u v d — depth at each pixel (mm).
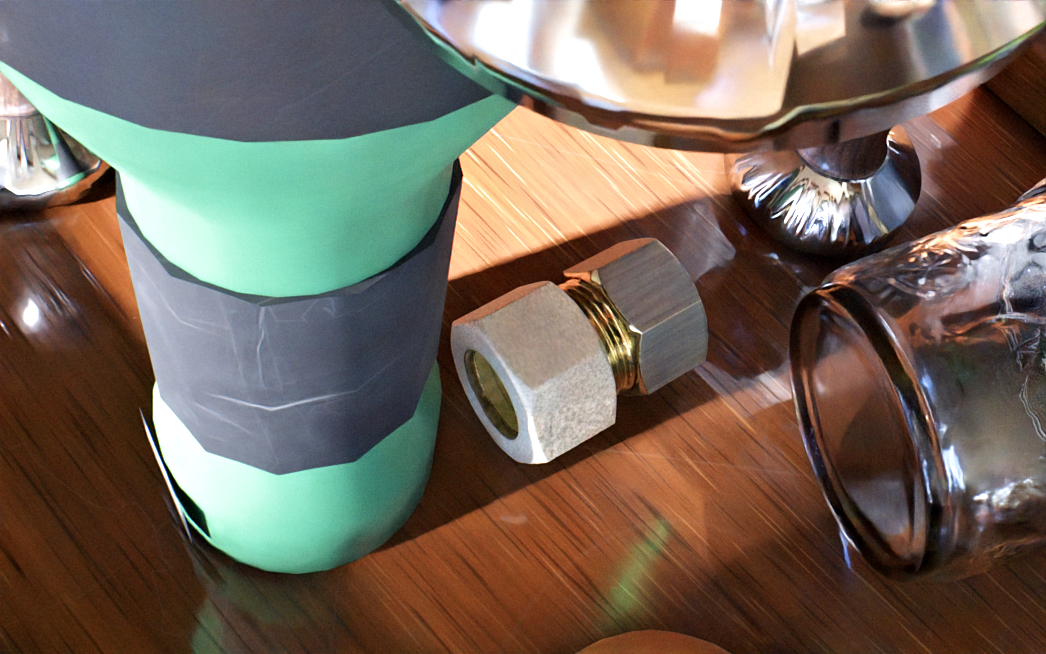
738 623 271
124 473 244
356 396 195
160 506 243
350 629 242
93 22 101
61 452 242
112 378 255
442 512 264
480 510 267
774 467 298
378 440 217
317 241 159
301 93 111
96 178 275
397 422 219
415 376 211
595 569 267
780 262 337
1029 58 391
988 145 393
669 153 348
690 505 285
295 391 187
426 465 249
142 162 122
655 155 346
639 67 60
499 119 143
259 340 172
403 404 215
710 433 298
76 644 221
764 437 302
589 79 61
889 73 62
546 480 276
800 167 334
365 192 140
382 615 246
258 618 236
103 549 233
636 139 69
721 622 270
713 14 60
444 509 264
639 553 273
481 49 61
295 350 177
